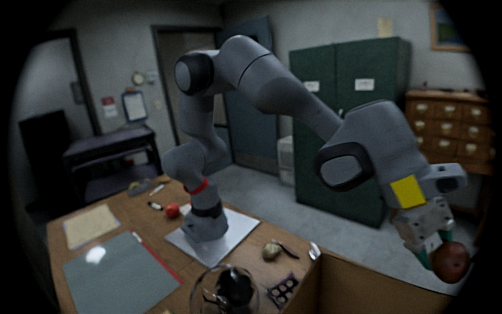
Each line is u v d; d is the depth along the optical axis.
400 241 1.677
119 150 1.662
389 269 1.451
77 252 0.845
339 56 1.581
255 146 3.197
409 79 1.784
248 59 0.426
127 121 2.358
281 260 0.727
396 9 1.645
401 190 0.315
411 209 0.325
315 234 1.914
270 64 0.419
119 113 2.280
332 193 2.040
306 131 2.010
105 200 1.283
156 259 0.782
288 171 2.714
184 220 1.009
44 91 2.779
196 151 0.731
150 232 0.947
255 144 3.183
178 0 2.488
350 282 0.396
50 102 2.873
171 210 0.997
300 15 2.258
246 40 0.448
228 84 0.550
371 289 0.370
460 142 1.335
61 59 2.859
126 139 1.567
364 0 1.790
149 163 2.206
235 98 3.147
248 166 3.467
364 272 0.368
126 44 2.186
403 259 1.506
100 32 1.976
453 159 1.379
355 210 1.927
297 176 2.267
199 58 0.471
